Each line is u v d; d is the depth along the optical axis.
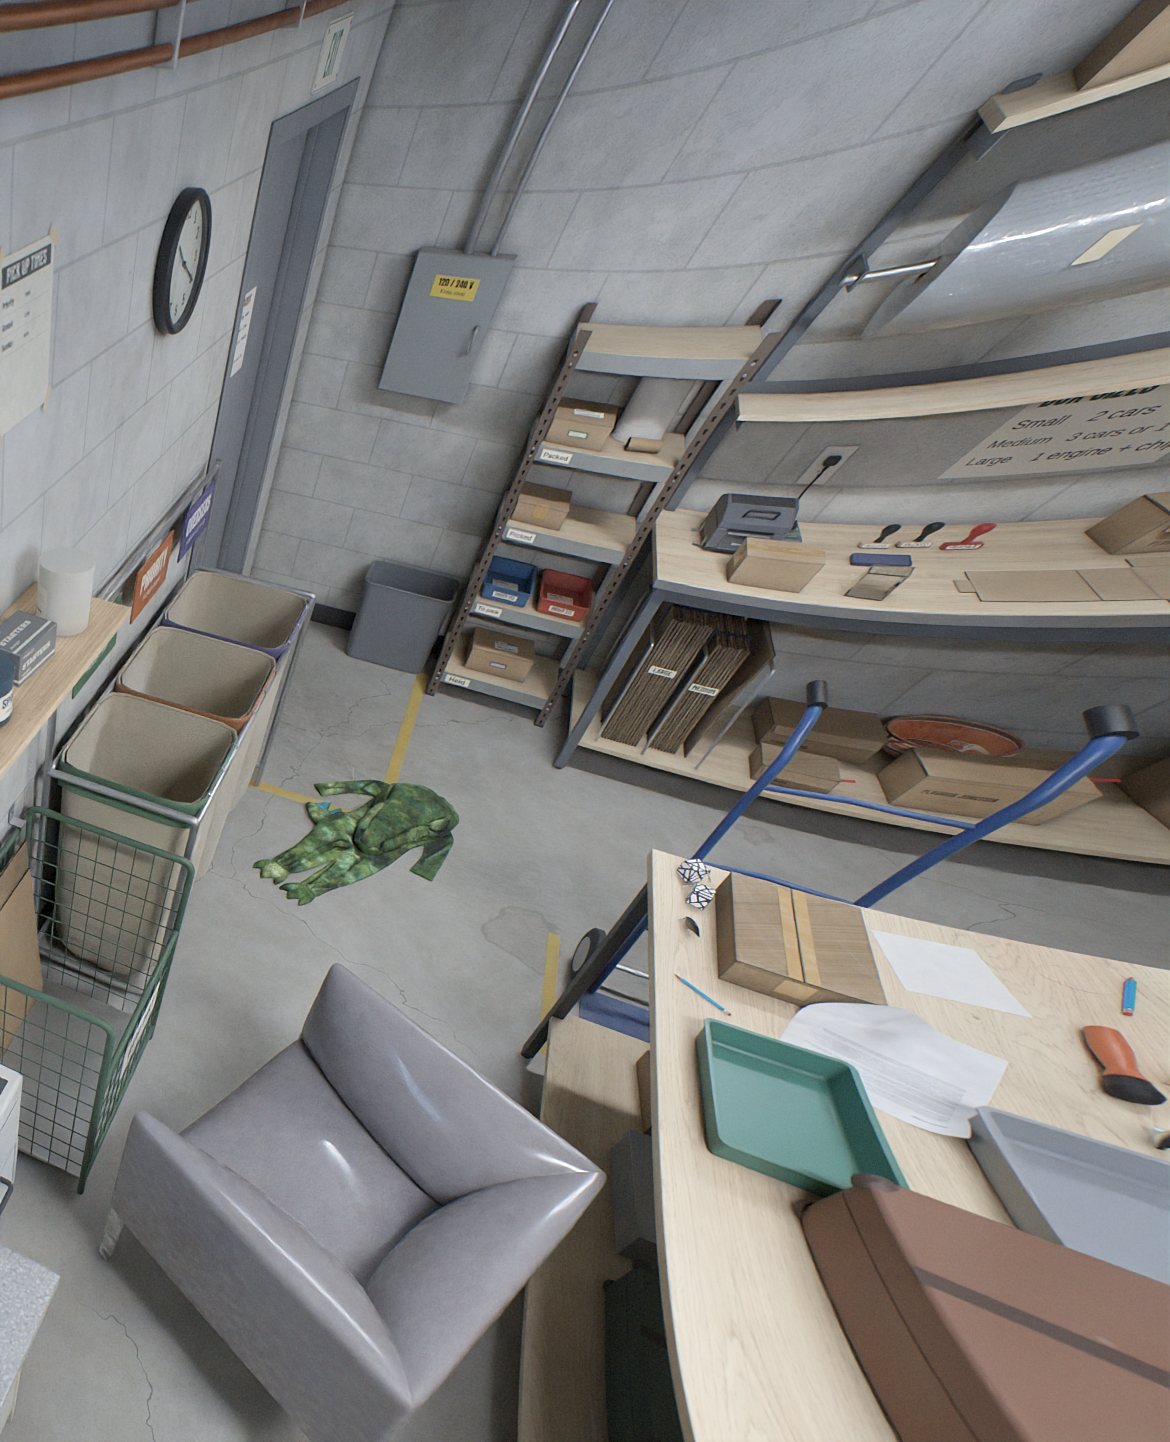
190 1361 2.221
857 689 3.862
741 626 3.540
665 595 3.322
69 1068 2.704
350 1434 1.691
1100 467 3.377
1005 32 3.025
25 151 1.389
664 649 3.518
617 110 3.203
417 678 4.372
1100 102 3.056
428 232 3.531
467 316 3.548
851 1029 1.937
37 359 1.664
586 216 3.338
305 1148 2.088
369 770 3.865
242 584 3.221
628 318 3.440
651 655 3.537
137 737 2.782
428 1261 1.748
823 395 3.320
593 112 3.219
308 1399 1.768
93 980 3.031
